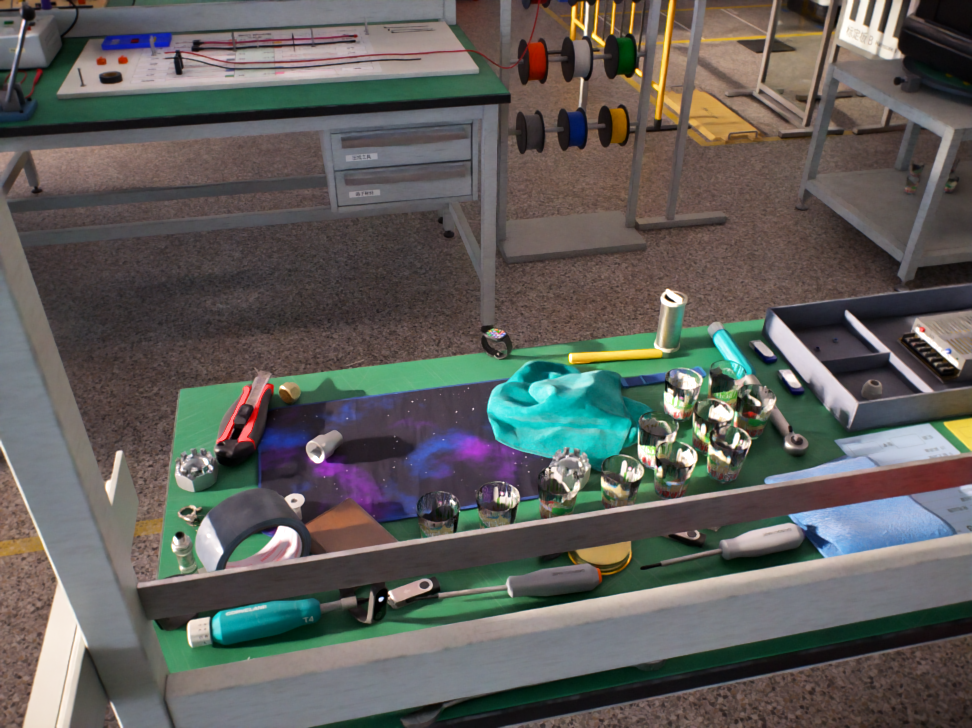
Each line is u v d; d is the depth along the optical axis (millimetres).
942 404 1159
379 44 2669
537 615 781
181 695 714
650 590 805
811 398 1214
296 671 733
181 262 3202
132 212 3555
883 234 3098
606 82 5015
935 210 2852
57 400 532
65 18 2676
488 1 6701
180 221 3023
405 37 2738
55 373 535
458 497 1045
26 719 613
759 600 813
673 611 793
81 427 575
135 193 3231
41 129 2128
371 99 2281
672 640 820
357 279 3100
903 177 3525
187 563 924
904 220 3193
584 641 790
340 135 2358
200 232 3406
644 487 1064
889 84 3050
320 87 2364
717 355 1301
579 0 2816
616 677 843
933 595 874
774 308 1321
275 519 876
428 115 2356
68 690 632
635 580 943
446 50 2616
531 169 3942
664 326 1286
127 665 673
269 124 2278
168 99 2277
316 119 2297
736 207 3611
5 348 496
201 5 2737
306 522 1010
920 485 806
